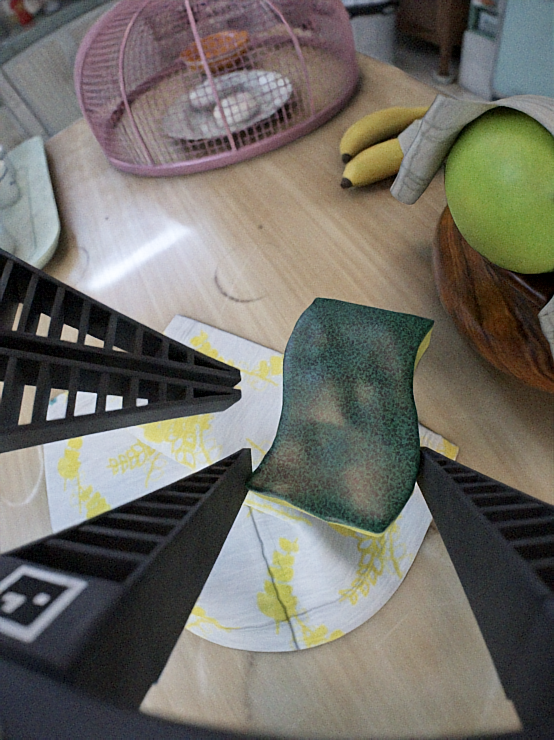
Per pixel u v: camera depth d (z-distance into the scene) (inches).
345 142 12.29
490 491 4.22
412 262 10.70
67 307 4.88
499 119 3.67
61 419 3.97
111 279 13.21
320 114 13.94
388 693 6.55
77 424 4.15
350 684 6.81
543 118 3.16
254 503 7.85
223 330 11.16
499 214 4.01
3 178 16.27
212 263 12.34
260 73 16.36
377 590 7.41
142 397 5.38
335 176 12.86
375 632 7.20
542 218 3.69
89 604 2.26
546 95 42.29
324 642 7.22
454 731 5.81
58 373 4.40
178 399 5.34
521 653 2.10
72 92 54.25
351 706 6.59
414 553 7.57
